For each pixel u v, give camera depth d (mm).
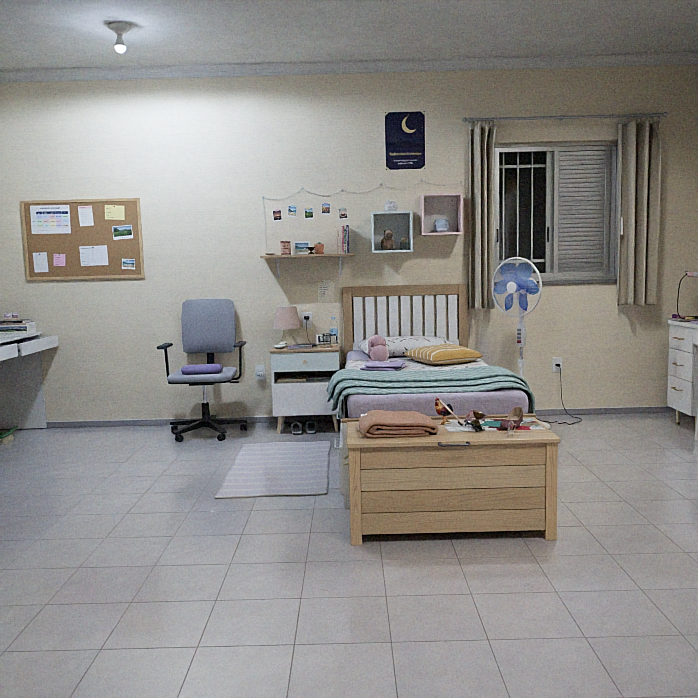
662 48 4975
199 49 4726
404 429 3062
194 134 5195
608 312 5359
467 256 5307
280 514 3426
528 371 5414
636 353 5398
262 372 5364
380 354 4577
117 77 5137
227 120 5183
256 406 5445
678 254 5307
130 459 4492
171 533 3216
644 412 5447
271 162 5220
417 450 2981
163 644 2266
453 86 5156
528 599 2504
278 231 5282
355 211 5265
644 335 5381
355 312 5326
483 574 2712
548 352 5396
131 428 5371
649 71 5144
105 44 4571
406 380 3705
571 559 2827
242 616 2435
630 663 2093
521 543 3000
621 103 5172
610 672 2050
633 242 5115
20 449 4819
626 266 5232
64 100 5165
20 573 2830
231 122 5185
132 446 4822
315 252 5197
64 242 5277
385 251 5123
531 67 5132
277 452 4547
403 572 2748
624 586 2584
